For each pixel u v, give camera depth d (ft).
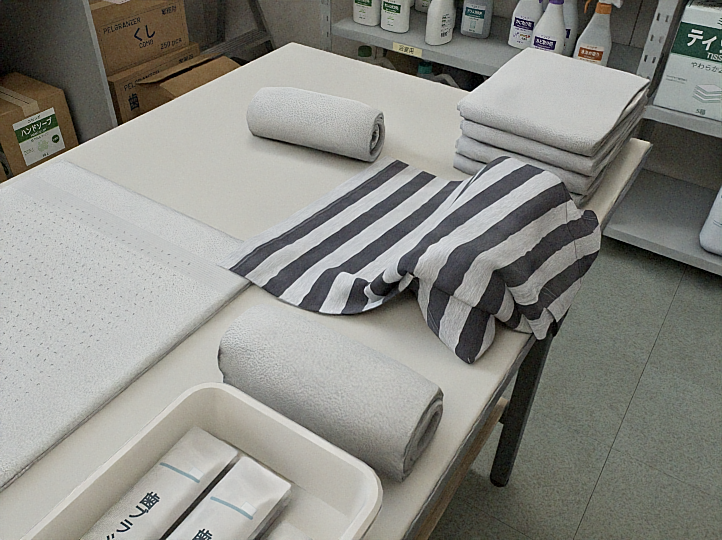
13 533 1.439
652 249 6.094
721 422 4.963
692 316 5.865
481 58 6.140
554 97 2.518
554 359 5.421
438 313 1.868
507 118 2.408
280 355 1.597
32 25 6.394
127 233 2.255
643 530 4.272
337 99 2.665
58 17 6.091
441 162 2.719
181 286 2.049
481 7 6.341
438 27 6.236
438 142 2.851
